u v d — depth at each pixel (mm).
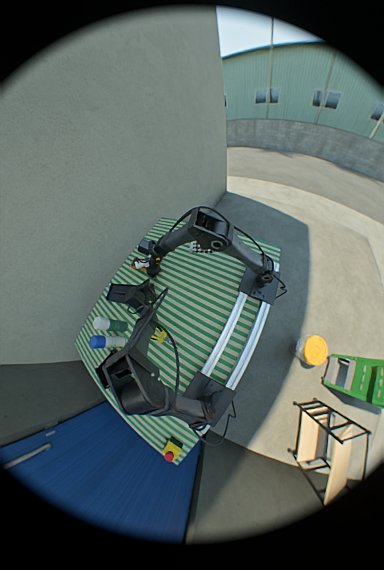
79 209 502
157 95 406
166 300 620
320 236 1404
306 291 1133
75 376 584
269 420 624
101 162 468
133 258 834
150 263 553
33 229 325
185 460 372
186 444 262
